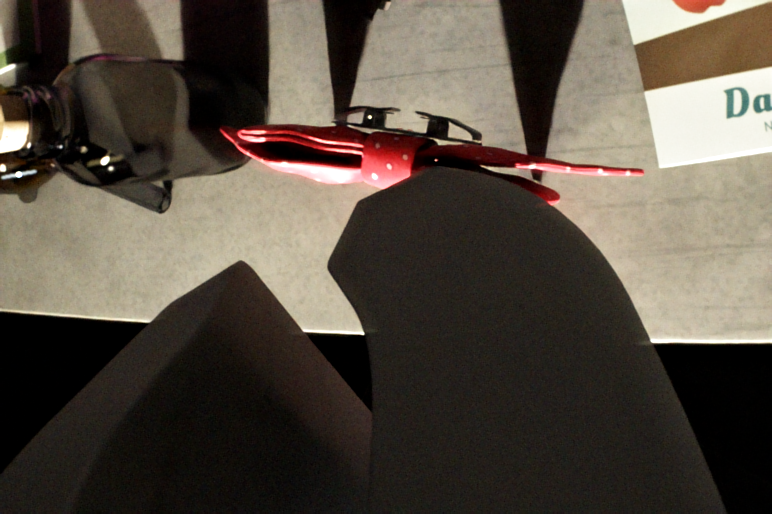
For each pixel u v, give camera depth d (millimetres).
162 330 83
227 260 244
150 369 69
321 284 229
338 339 1303
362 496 91
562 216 54
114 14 250
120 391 67
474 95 197
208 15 231
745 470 1021
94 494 53
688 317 182
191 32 235
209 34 232
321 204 224
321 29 214
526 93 190
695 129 170
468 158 154
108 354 1594
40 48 270
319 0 212
